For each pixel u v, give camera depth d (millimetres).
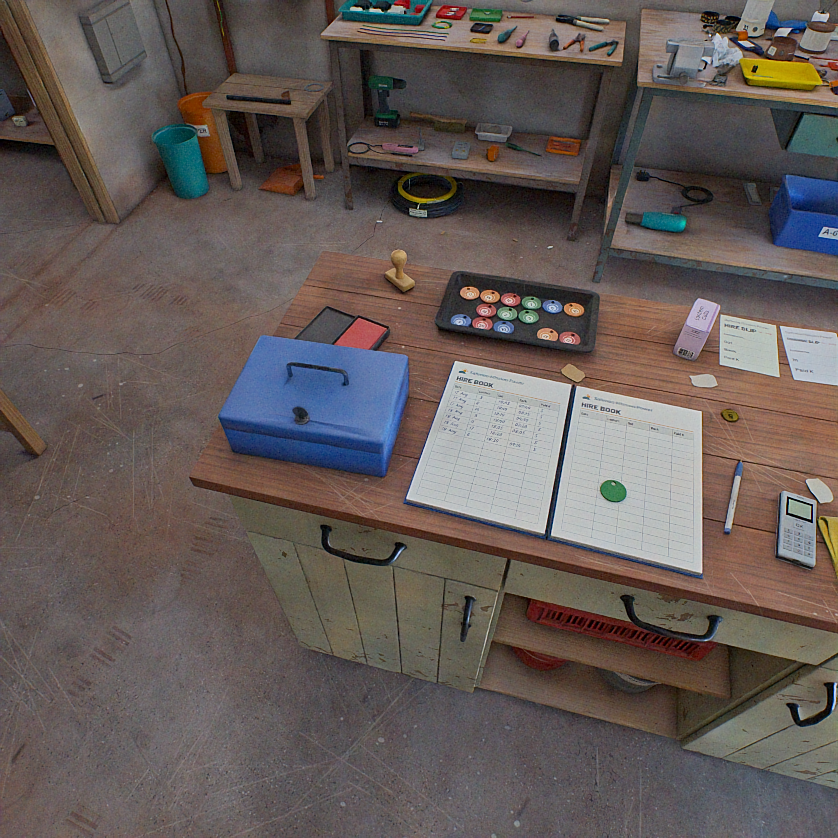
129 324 2500
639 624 872
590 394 993
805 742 1178
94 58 2617
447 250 2808
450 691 1578
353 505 874
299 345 958
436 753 1486
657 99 2673
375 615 1240
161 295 2617
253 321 2505
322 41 2846
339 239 2870
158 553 1837
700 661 1214
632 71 2612
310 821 1398
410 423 971
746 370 1040
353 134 3167
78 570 1802
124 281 2683
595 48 2269
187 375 2311
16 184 3226
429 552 953
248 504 988
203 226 2951
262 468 917
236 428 880
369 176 3238
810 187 2522
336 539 1005
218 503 1948
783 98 1905
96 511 1932
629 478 887
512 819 1397
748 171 2804
